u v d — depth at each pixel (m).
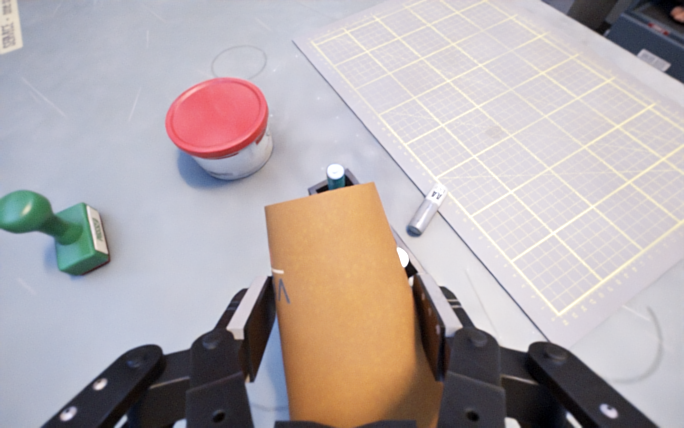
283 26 0.423
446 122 0.325
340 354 0.102
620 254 0.251
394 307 0.109
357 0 0.444
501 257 0.254
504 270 0.249
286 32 0.416
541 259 0.252
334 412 0.103
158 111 0.357
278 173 0.308
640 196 0.274
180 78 0.382
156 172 0.316
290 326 0.111
